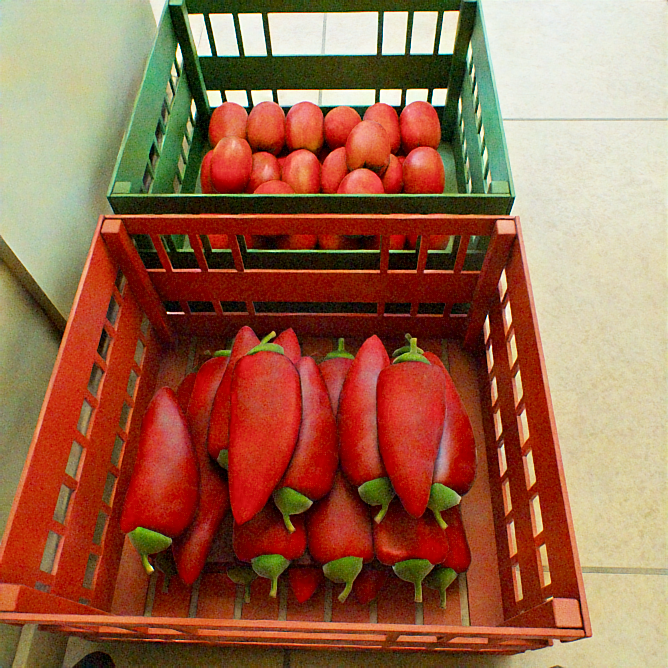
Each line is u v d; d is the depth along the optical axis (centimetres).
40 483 40.4
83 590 47.1
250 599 52.6
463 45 69.4
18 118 42.5
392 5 67.2
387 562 47.1
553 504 38.7
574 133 82.3
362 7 67.5
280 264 58.8
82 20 52.2
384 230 50.4
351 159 64.6
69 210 50.2
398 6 67.3
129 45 63.0
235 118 72.4
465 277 55.8
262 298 59.7
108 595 51.8
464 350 64.3
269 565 46.5
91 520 48.3
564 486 37.3
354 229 50.4
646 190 76.5
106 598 51.4
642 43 92.2
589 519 55.6
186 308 61.8
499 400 53.5
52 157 47.3
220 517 49.9
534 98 86.3
